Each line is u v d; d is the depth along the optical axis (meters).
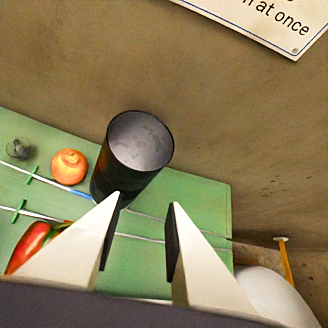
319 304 0.974
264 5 0.198
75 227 0.067
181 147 0.420
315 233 0.794
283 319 0.555
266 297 0.598
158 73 0.291
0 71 0.346
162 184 0.457
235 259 1.006
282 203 0.586
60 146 0.428
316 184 0.467
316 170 0.418
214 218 0.443
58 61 0.305
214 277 0.057
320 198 0.525
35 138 0.417
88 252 0.057
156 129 0.341
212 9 0.211
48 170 0.387
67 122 0.426
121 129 0.347
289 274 0.818
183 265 0.060
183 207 0.438
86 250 0.058
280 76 0.261
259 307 0.575
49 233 0.271
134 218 0.388
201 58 0.263
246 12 0.207
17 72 0.340
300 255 1.116
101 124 0.407
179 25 0.236
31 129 0.426
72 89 0.346
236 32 0.230
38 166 0.384
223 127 0.354
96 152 0.451
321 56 0.230
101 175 0.306
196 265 0.061
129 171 0.257
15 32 0.277
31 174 0.360
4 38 0.289
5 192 0.335
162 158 0.330
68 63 0.304
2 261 0.283
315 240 0.881
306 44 0.218
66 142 0.439
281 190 0.516
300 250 1.109
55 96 0.369
